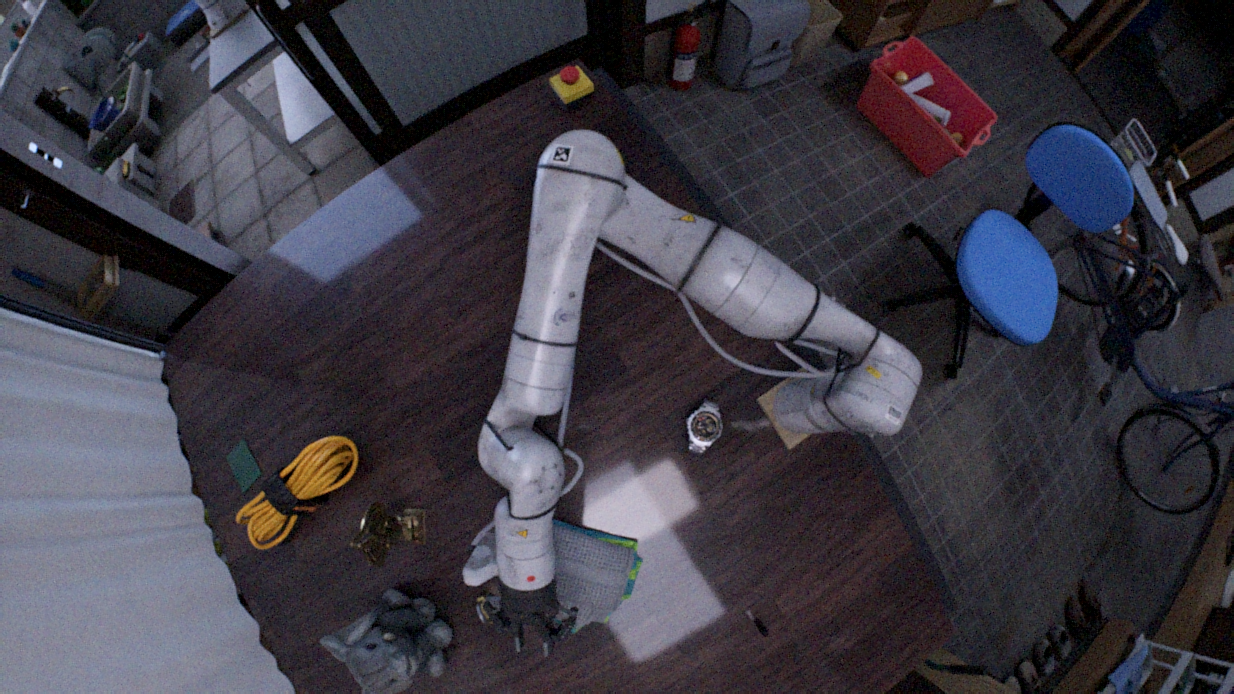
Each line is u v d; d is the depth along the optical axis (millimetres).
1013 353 1644
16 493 299
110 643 358
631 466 796
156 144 1925
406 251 873
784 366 827
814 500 781
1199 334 1654
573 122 924
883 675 709
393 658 494
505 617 609
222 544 756
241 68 1126
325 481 707
